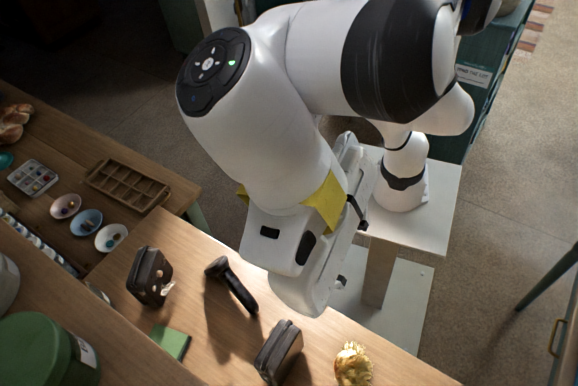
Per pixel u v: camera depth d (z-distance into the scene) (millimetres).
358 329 809
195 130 278
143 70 3138
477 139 2366
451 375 1587
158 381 357
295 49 304
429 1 264
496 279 1819
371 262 1463
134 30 3548
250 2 2925
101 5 3919
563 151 2250
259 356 683
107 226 1185
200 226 1419
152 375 361
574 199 2046
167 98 2884
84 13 3496
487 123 2441
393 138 941
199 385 352
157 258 841
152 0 3884
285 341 696
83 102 2947
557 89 2574
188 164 2451
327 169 337
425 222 1105
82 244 1183
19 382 293
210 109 259
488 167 2227
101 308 407
